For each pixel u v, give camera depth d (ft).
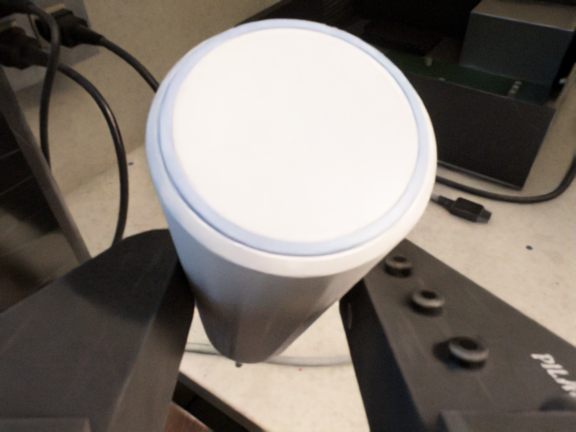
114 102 1.796
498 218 1.543
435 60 2.296
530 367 0.236
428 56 2.249
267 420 1.074
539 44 2.041
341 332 1.240
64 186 1.747
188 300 0.389
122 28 1.703
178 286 0.345
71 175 1.755
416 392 0.217
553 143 1.846
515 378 0.228
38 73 1.330
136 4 1.715
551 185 1.660
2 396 0.210
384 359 0.262
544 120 1.434
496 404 0.211
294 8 2.151
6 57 1.163
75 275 0.317
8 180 0.542
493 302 0.295
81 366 0.229
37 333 0.255
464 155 1.661
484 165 1.640
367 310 0.306
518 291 1.324
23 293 0.618
